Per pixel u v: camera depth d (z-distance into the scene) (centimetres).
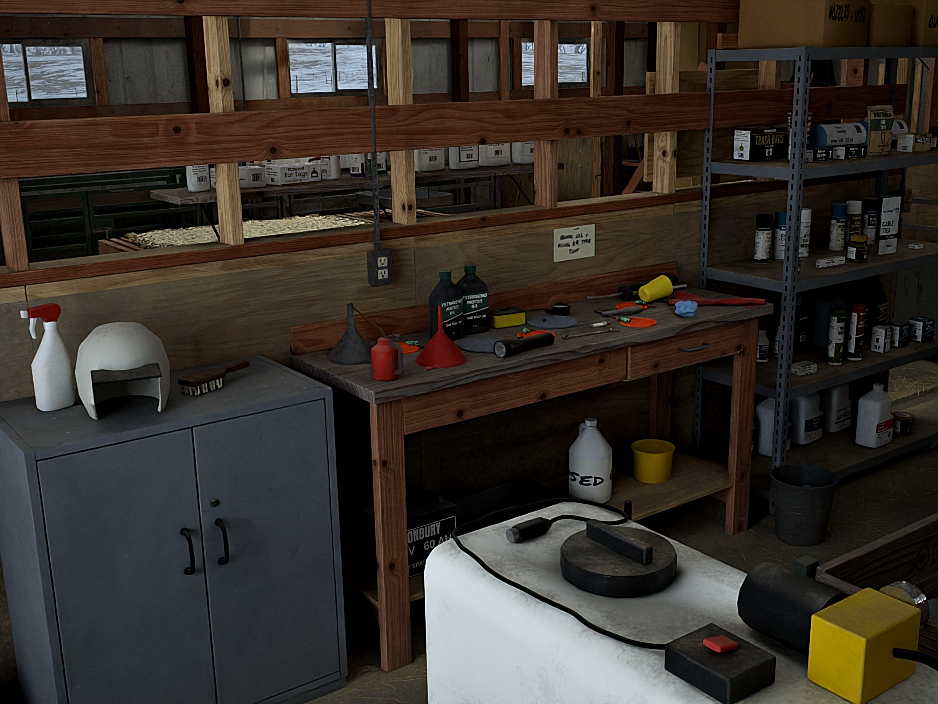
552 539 146.5
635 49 1077.8
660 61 407.4
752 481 432.5
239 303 315.6
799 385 415.6
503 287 374.2
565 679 123.3
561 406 402.7
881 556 241.4
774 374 430.8
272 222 632.3
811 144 445.9
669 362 363.8
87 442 250.3
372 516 327.3
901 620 108.9
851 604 112.0
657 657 117.1
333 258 331.4
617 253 404.0
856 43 399.8
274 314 323.2
